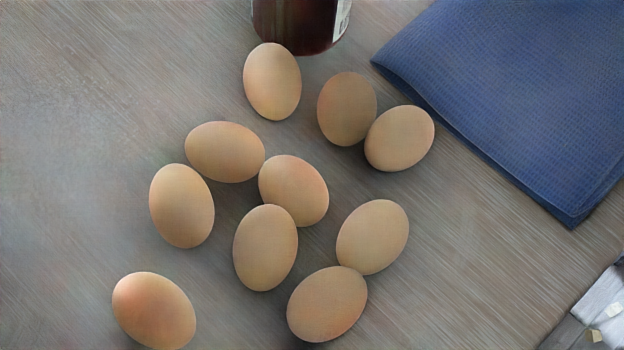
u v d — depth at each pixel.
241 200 0.601
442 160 0.622
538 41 0.663
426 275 0.581
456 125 0.627
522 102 0.636
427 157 0.623
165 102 0.635
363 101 0.583
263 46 0.614
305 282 0.540
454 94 0.632
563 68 0.652
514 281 0.582
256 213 0.549
